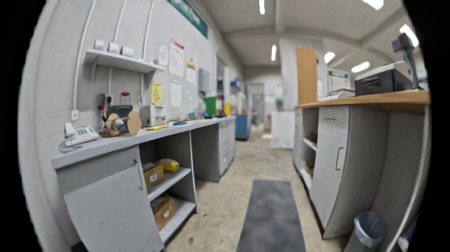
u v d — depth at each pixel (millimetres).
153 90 1129
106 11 412
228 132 1948
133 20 716
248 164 2207
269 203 1142
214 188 1504
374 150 364
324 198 679
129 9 628
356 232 257
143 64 801
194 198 1041
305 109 1456
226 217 1018
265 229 829
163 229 703
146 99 1050
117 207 344
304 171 1467
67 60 221
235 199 1278
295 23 2237
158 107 834
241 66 5822
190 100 1824
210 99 2110
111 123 432
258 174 1810
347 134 473
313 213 847
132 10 664
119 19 561
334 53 2877
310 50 1577
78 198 168
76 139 242
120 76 733
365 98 277
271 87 5646
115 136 459
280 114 2802
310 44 2313
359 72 3222
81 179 199
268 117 5729
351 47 1809
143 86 998
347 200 471
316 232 639
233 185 1562
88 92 460
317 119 1402
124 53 624
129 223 386
